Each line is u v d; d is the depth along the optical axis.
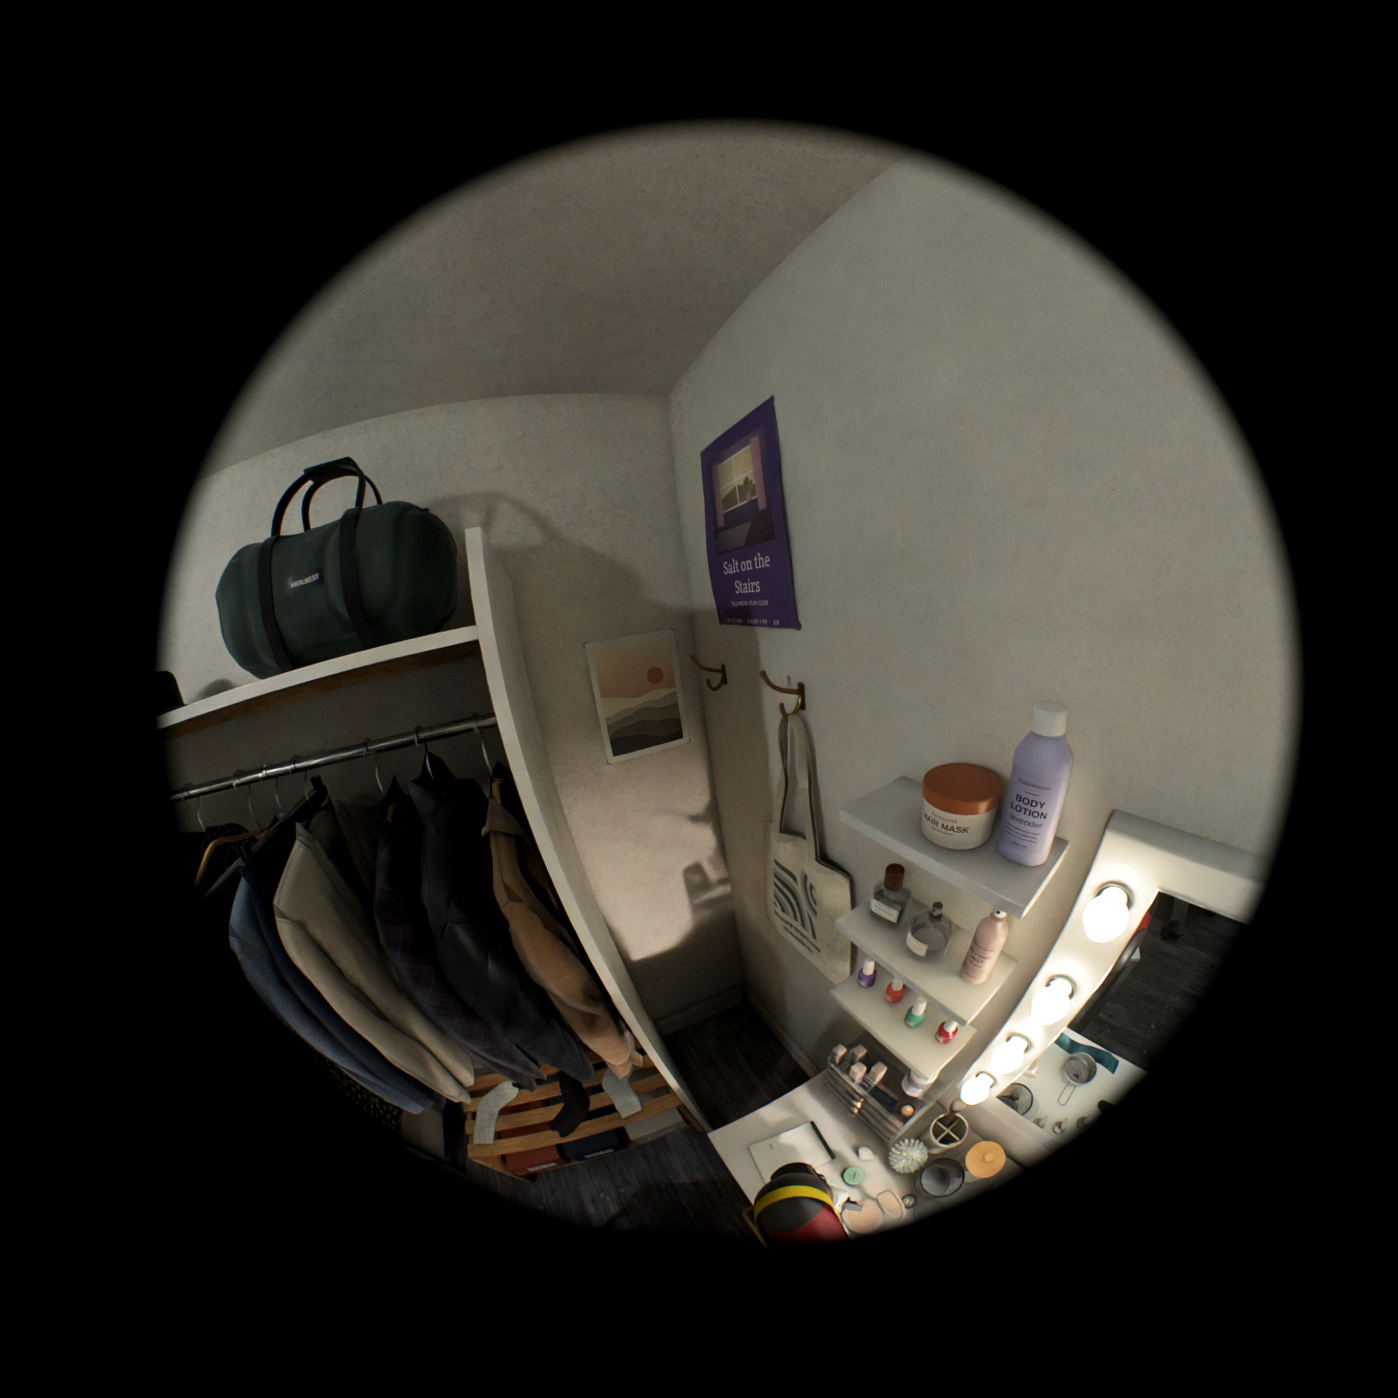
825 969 0.719
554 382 0.705
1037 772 0.262
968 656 0.382
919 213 0.200
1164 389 0.121
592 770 0.980
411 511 0.436
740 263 0.407
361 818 0.556
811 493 0.541
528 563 0.824
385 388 0.468
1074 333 0.162
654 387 0.835
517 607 0.829
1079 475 0.222
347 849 0.503
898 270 0.269
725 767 1.063
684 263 0.397
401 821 0.567
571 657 0.912
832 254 0.326
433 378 0.517
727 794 1.094
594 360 0.655
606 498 0.883
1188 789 0.175
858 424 0.424
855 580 0.511
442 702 0.771
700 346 0.670
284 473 0.447
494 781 0.596
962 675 0.394
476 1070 0.848
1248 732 0.124
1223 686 0.145
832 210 0.276
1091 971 0.216
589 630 0.924
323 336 0.243
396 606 0.442
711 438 0.751
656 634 1.004
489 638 0.350
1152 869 0.179
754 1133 0.451
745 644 0.822
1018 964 0.337
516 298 0.389
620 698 0.984
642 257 0.368
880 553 0.460
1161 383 0.121
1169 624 0.184
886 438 0.396
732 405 0.652
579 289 0.415
